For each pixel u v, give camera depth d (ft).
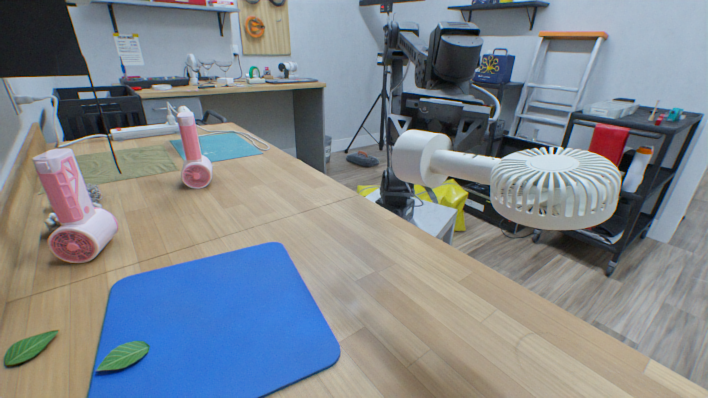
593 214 0.842
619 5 7.122
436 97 1.388
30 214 2.130
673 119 5.910
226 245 1.876
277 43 10.044
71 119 4.076
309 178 2.823
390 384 1.141
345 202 2.422
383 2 10.256
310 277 1.644
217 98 9.600
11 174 2.137
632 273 6.425
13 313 1.379
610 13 7.273
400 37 2.678
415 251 1.876
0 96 2.564
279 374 1.146
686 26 6.423
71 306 1.423
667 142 5.168
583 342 1.328
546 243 7.321
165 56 8.466
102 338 1.260
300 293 1.516
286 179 2.788
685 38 6.473
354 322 1.388
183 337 1.276
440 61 1.487
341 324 1.376
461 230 7.621
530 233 7.653
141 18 7.904
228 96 9.770
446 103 1.335
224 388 1.095
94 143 3.546
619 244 6.033
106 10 7.475
